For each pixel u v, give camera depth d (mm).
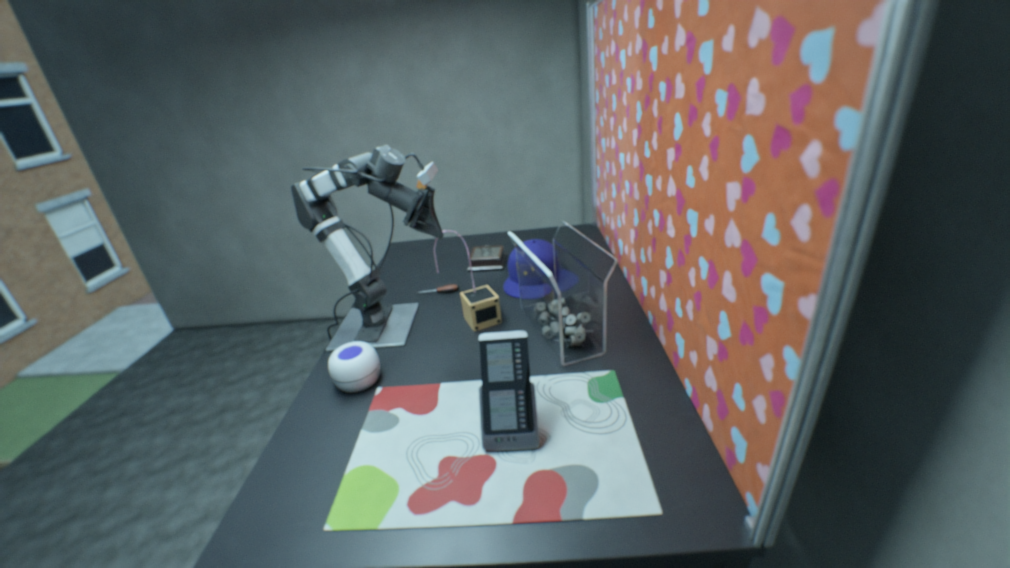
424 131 2580
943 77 448
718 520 667
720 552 628
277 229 2908
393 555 676
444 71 2423
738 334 673
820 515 726
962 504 462
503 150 2615
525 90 2454
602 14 1382
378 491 784
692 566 662
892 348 551
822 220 456
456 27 2318
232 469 2012
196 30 2359
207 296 3179
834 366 670
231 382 2638
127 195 2831
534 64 2389
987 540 434
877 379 581
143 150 2686
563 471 781
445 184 2725
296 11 2304
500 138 2583
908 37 323
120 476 2033
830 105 426
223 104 2542
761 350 607
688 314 884
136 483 1985
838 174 425
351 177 1014
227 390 2569
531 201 2755
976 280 432
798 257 504
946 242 463
